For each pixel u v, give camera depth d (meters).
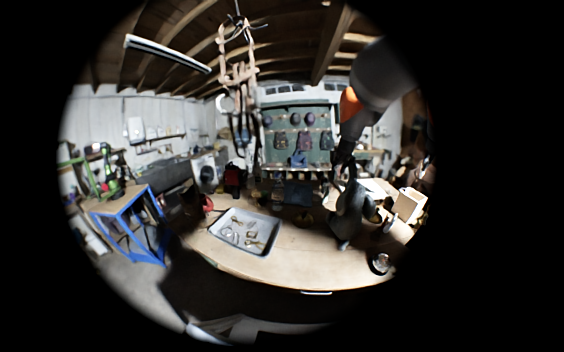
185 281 0.433
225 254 0.276
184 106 2.142
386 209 0.199
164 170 1.297
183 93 2.030
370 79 0.071
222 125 2.733
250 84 0.249
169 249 0.756
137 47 0.295
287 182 0.757
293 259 0.222
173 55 0.630
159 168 1.306
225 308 0.252
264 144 2.412
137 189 0.676
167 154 1.846
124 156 1.003
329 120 1.645
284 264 0.213
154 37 0.367
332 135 1.612
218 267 0.523
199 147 2.484
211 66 1.152
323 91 1.523
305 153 2.057
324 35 0.420
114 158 0.833
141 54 0.477
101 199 0.285
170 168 1.404
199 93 2.300
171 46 0.609
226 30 0.556
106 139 0.687
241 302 0.310
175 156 2.020
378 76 0.053
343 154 0.325
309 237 0.291
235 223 0.437
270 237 0.336
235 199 0.648
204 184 2.088
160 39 0.433
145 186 0.755
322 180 0.617
